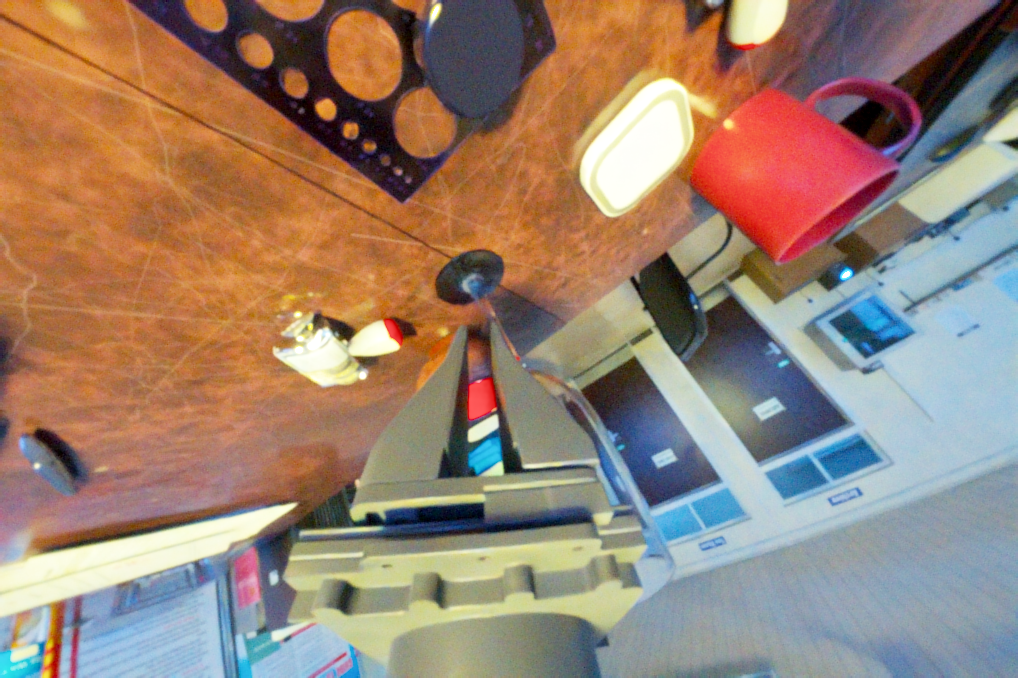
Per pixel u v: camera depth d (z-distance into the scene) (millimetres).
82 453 197
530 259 240
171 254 124
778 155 178
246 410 244
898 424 2584
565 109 147
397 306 219
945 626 1430
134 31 72
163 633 1715
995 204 2248
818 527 2799
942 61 562
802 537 2853
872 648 1552
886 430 2625
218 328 166
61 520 257
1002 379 2242
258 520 515
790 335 3136
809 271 2781
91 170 90
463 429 112
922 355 2548
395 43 100
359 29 93
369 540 64
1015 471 2077
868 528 2499
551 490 69
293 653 2119
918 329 2331
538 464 73
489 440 1520
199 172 106
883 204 1015
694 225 310
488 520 63
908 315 2633
